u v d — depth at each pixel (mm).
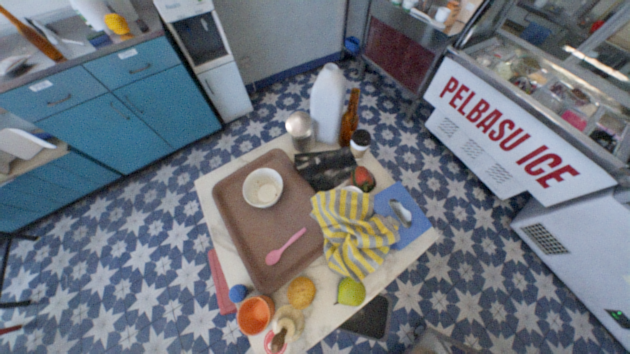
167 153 1413
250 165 591
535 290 1061
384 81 2021
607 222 783
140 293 1026
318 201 521
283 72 1930
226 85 1398
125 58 861
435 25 1108
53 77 746
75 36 852
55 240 1146
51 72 730
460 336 958
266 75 1850
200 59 1191
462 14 1144
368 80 2019
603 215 787
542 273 1108
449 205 1342
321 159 571
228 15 1281
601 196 786
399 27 1309
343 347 942
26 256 1085
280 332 315
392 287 1087
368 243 408
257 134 1626
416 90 1529
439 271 1127
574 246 945
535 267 1127
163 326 955
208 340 937
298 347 391
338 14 1757
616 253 792
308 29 1714
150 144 1275
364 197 493
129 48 843
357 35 2083
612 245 795
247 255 470
